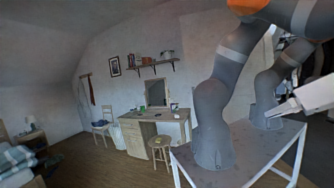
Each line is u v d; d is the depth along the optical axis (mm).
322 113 2040
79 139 2592
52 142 2396
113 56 2156
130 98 2176
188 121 1720
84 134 2880
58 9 1238
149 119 1468
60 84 2699
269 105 735
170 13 1603
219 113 479
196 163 574
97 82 2481
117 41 2056
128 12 1693
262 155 527
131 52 1980
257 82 759
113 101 2379
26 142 1751
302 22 201
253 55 1214
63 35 1835
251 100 1306
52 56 2002
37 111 2199
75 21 1585
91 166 1605
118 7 1511
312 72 1967
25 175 897
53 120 2482
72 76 2873
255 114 842
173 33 1650
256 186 992
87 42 2344
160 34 1725
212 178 461
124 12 1670
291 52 560
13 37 1321
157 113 1684
